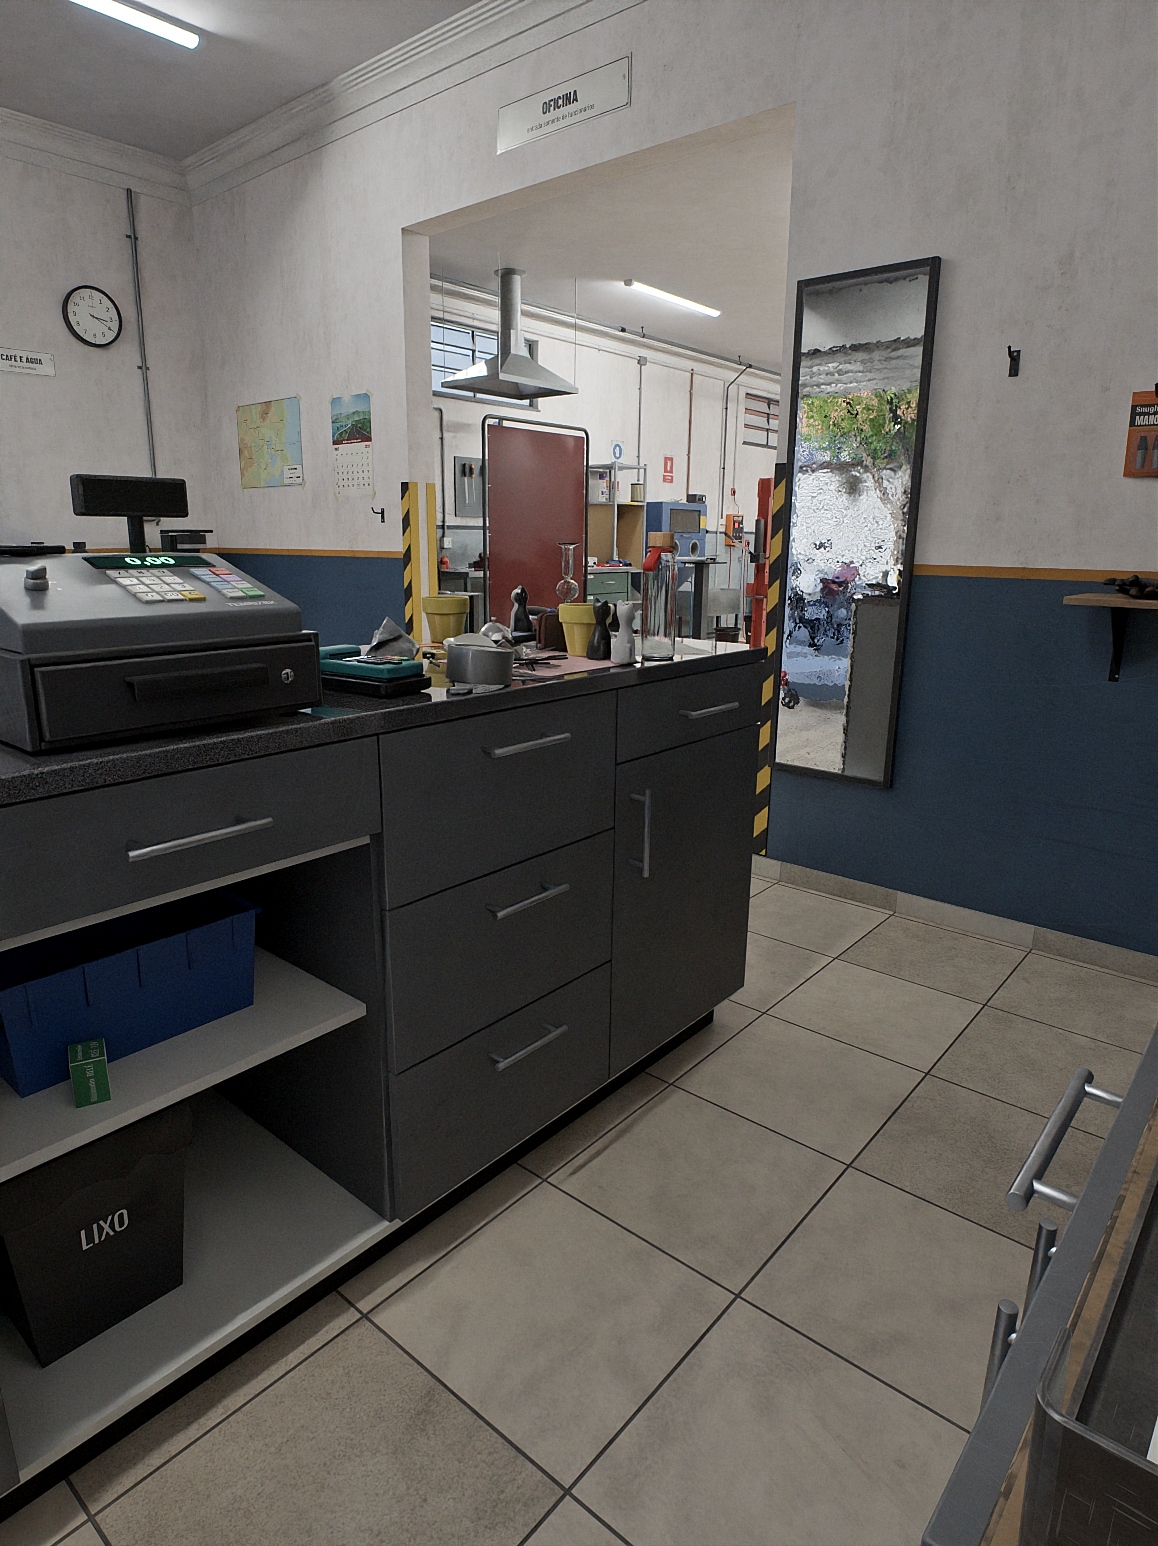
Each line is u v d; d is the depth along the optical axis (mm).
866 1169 1704
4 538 4340
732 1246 1515
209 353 4866
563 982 1620
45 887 922
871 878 2929
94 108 3968
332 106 3844
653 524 8367
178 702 1036
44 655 931
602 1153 1746
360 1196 1457
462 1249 1505
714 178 4755
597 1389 1254
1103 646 2377
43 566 1023
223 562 1260
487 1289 1424
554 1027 1574
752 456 10423
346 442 4245
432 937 1354
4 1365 1153
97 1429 1085
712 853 1946
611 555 8174
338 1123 1459
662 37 2859
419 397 3983
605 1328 1354
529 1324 1360
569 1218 1577
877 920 2829
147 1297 1248
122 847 976
